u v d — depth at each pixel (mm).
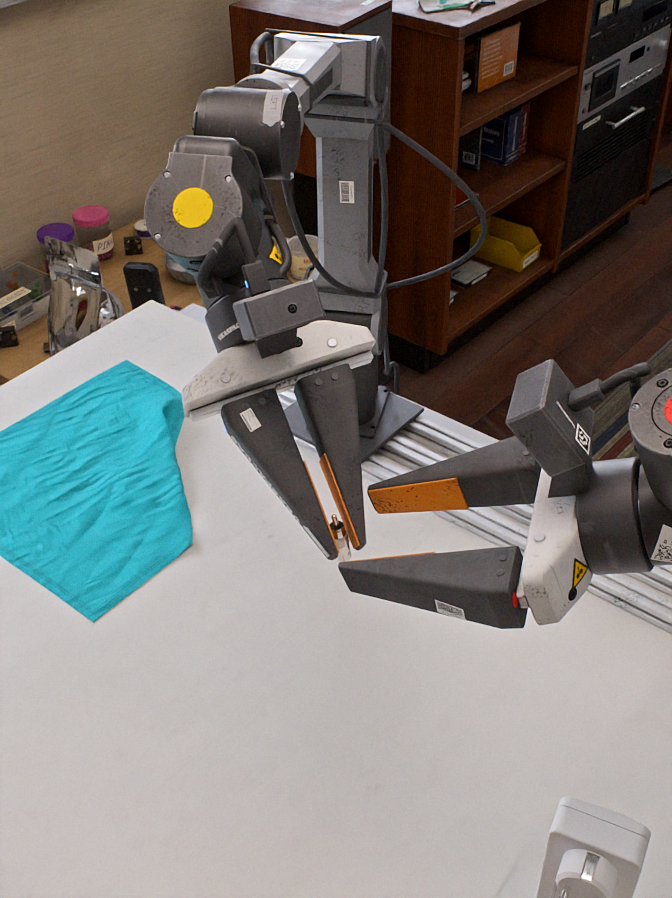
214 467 1166
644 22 2657
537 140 2650
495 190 2502
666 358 2634
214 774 864
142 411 1242
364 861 802
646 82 2811
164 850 812
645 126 2923
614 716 900
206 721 904
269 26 1976
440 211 2306
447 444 1163
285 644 968
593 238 3052
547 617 543
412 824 825
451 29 2041
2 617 1001
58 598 1019
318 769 865
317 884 788
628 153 2909
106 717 910
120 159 2143
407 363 2629
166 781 859
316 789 851
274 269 649
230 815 834
